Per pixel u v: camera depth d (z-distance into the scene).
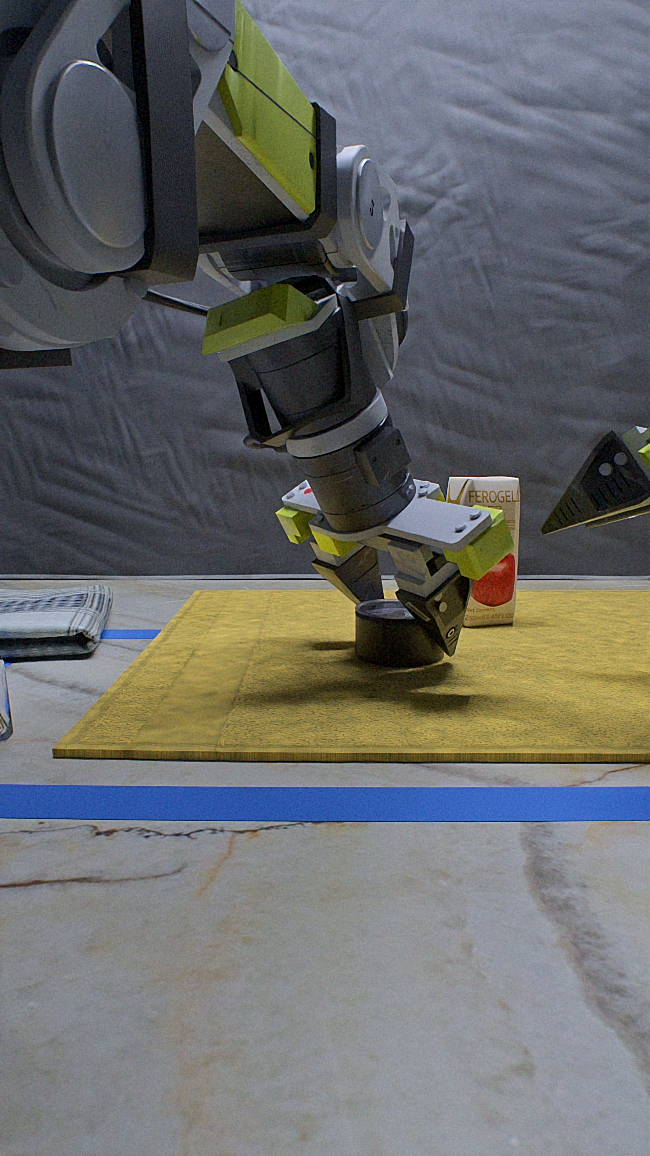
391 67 0.685
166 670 0.435
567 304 0.721
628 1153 0.136
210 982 0.184
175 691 0.397
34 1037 0.165
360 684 0.409
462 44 0.678
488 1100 0.149
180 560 0.765
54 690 0.412
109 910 0.213
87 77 0.153
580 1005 0.175
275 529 0.766
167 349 0.729
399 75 0.686
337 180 0.310
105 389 0.736
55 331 0.167
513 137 0.695
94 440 0.745
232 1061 0.159
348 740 0.330
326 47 0.686
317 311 0.347
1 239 0.151
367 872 0.233
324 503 0.411
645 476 0.325
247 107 0.234
